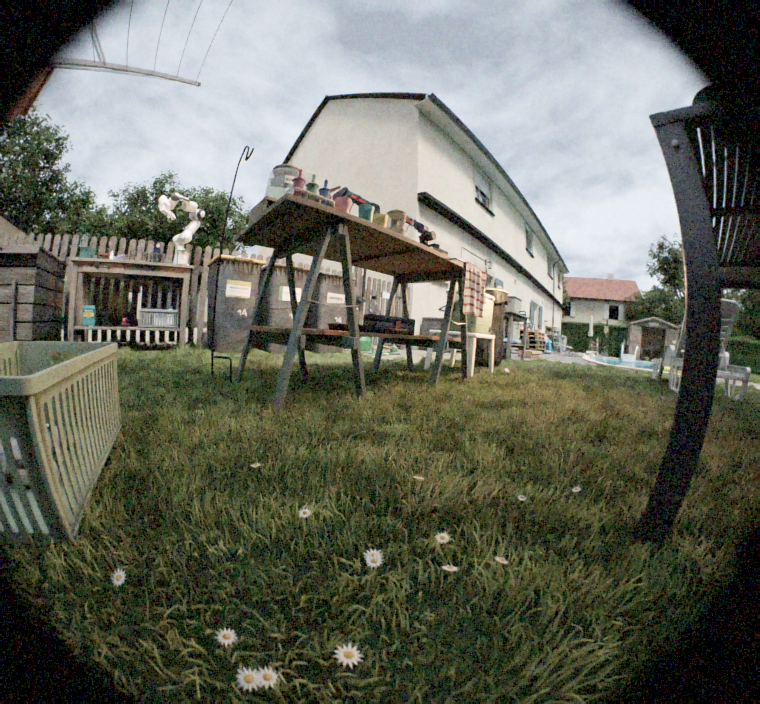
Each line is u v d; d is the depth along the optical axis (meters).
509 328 3.543
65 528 0.172
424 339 1.617
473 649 0.159
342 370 1.924
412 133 4.956
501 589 0.252
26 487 0.210
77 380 0.303
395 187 5.376
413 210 5.048
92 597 0.130
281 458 0.627
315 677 0.137
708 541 0.164
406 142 5.095
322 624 0.196
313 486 0.489
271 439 0.667
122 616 0.129
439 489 0.472
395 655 0.170
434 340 1.712
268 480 0.513
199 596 0.202
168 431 0.602
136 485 0.371
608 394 1.362
